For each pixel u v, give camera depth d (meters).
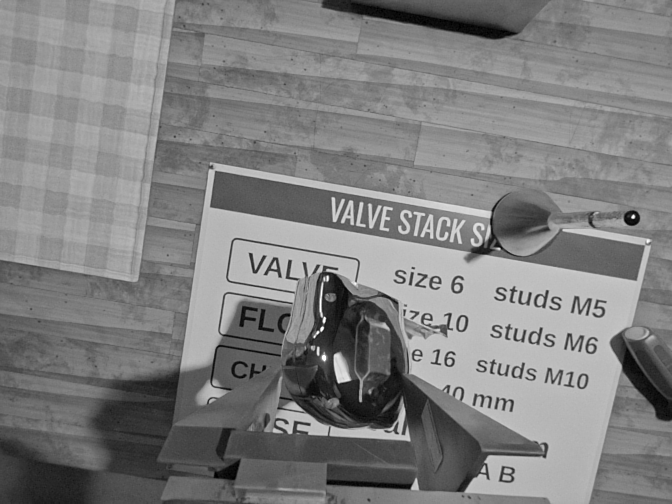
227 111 0.290
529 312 0.301
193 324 0.301
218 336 0.302
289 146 0.292
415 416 0.156
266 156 0.293
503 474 0.312
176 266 0.300
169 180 0.294
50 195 0.293
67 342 0.304
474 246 0.297
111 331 0.304
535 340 0.303
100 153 0.291
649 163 0.294
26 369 0.306
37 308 0.302
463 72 0.288
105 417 0.309
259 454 0.082
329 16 0.284
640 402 0.310
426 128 0.291
